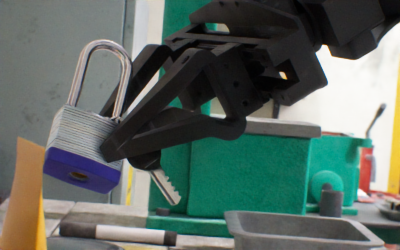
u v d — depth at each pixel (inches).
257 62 23.44
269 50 21.83
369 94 188.63
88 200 66.57
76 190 66.52
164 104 22.82
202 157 53.35
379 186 189.45
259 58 22.38
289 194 53.53
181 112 25.35
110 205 62.02
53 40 66.05
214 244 50.57
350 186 101.15
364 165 176.44
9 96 66.16
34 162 15.50
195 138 23.06
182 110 25.36
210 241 51.40
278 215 49.63
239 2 24.02
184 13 53.90
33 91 66.18
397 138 188.95
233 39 23.83
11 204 16.05
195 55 22.68
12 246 15.47
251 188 53.48
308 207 99.77
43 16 65.97
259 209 53.54
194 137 23.05
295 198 53.55
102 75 66.21
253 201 53.51
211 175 53.41
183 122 23.34
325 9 23.98
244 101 23.29
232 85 23.03
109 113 24.49
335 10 24.08
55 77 66.16
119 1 66.02
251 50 22.72
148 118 22.91
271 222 49.58
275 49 21.88
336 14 24.11
